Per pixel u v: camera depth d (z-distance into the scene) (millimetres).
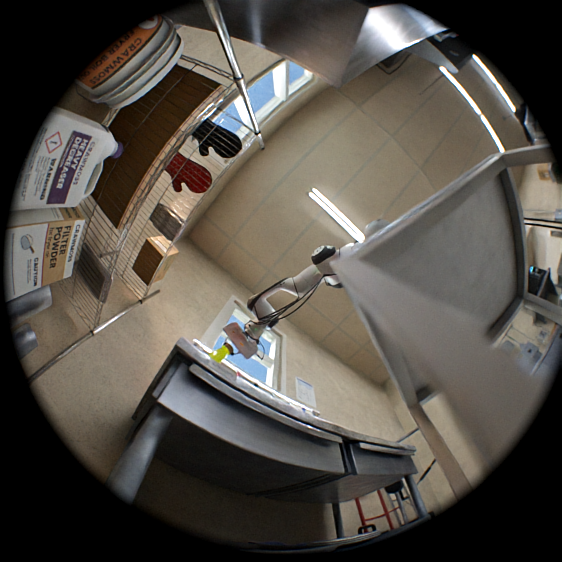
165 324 1014
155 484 271
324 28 136
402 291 109
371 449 426
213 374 363
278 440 331
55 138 101
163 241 999
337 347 2644
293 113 1888
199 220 2200
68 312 492
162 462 375
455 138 1932
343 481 366
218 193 2120
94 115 314
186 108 401
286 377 1471
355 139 2011
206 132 764
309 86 1503
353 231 2235
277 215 2221
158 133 414
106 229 835
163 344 890
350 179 2128
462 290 251
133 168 435
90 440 228
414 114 1876
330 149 2045
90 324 576
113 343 630
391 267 239
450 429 1313
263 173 2103
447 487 680
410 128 1944
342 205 2205
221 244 2281
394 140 1994
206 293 1647
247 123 1503
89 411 312
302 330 2555
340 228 2268
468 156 1992
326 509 485
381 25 109
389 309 104
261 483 353
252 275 2376
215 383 342
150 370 701
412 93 1783
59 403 219
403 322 87
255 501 422
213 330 1320
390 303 108
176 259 1673
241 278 2382
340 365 2460
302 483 358
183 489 322
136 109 378
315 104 1893
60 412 199
